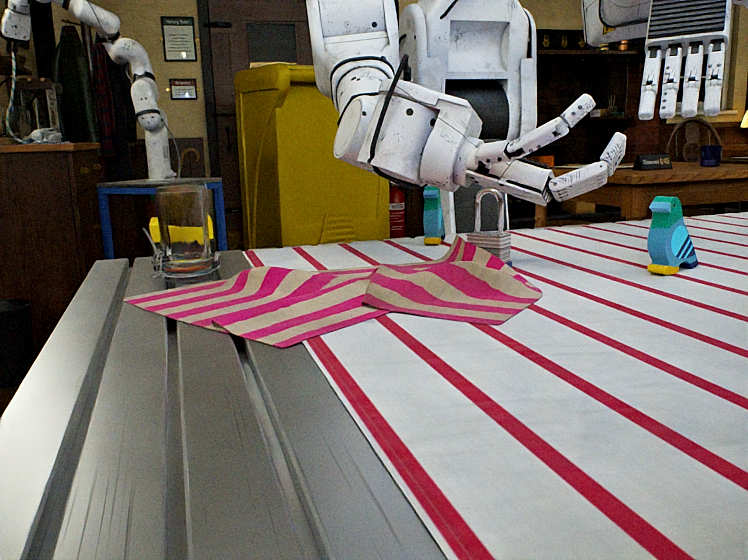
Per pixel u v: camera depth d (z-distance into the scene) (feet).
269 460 0.998
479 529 0.801
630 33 3.307
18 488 0.939
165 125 9.356
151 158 9.598
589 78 21.980
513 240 2.923
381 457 0.988
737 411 1.108
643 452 0.978
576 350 1.440
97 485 0.940
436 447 1.014
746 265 2.254
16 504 0.897
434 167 2.320
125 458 1.018
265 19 16.541
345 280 2.057
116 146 15.170
